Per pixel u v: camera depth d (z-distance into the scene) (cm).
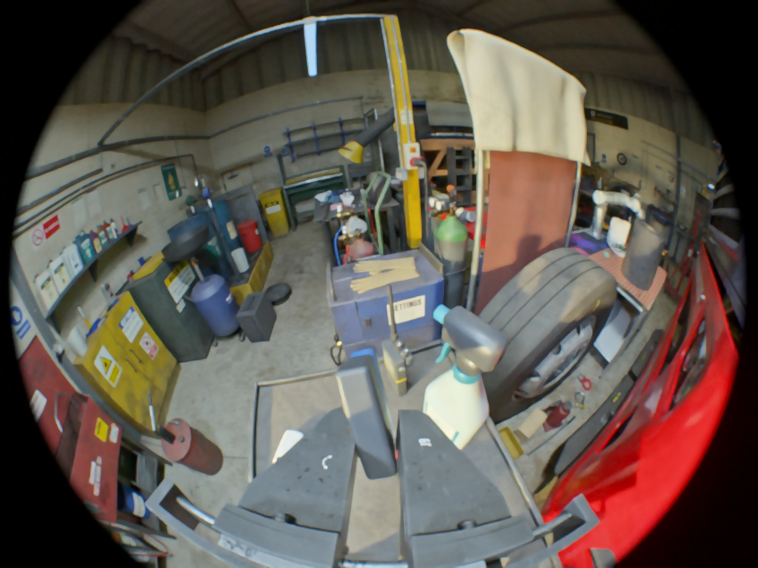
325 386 44.9
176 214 240.9
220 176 384.5
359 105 382.0
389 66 118.8
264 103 329.0
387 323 122.9
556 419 89.5
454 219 117.7
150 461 60.2
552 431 92.7
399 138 154.5
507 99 51.2
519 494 20.1
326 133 402.2
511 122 55.7
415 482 5.8
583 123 55.6
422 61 346.9
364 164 434.2
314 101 356.2
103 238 87.2
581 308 57.0
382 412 8.6
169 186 217.8
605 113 250.5
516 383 69.7
